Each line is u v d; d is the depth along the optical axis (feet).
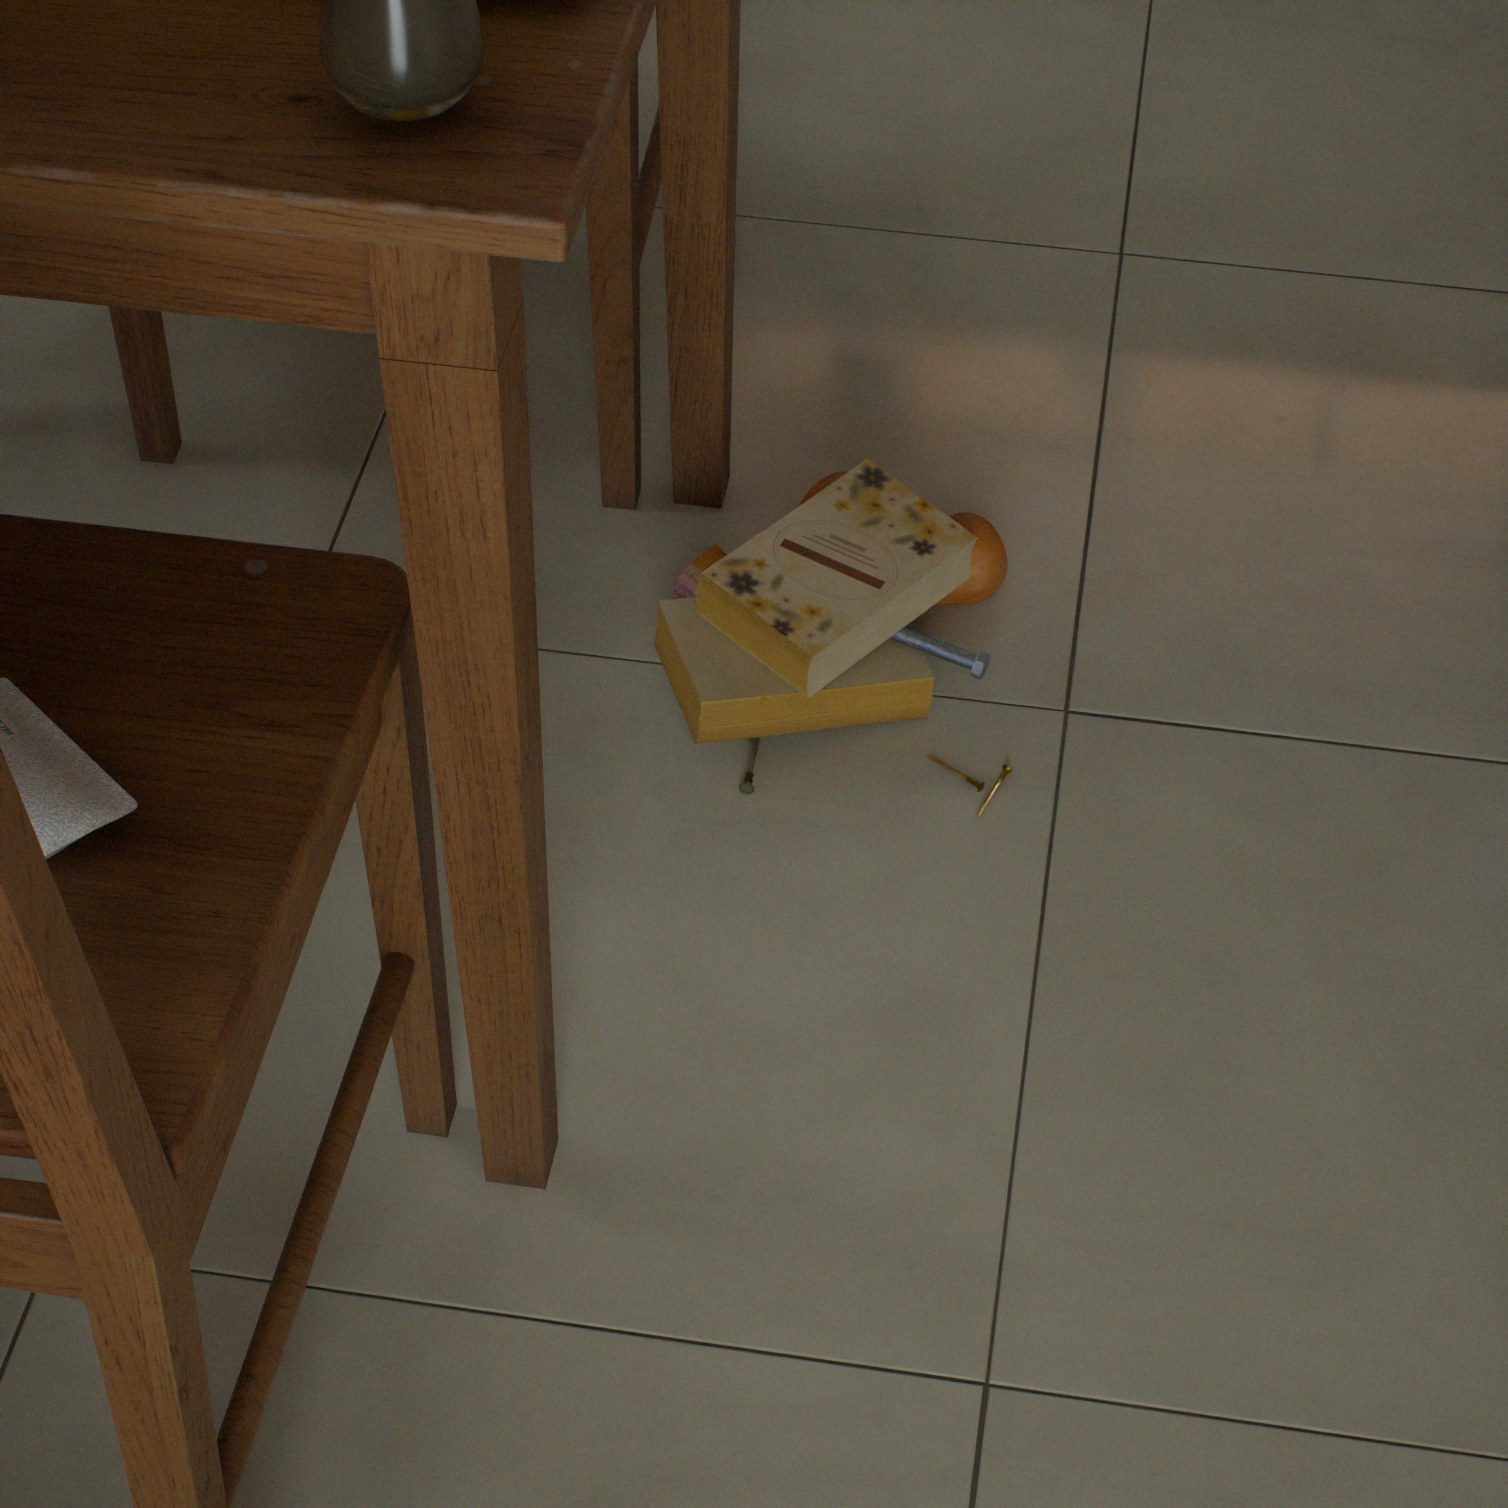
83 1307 5.544
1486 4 8.935
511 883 5.061
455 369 4.215
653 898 6.296
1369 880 6.348
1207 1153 5.820
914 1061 5.982
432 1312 5.542
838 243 8.022
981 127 8.435
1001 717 6.700
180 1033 4.137
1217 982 6.139
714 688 6.467
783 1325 5.526
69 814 4.329
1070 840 6.427
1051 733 6.664
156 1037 4.132
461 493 4.395
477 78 4.057
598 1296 5.570
